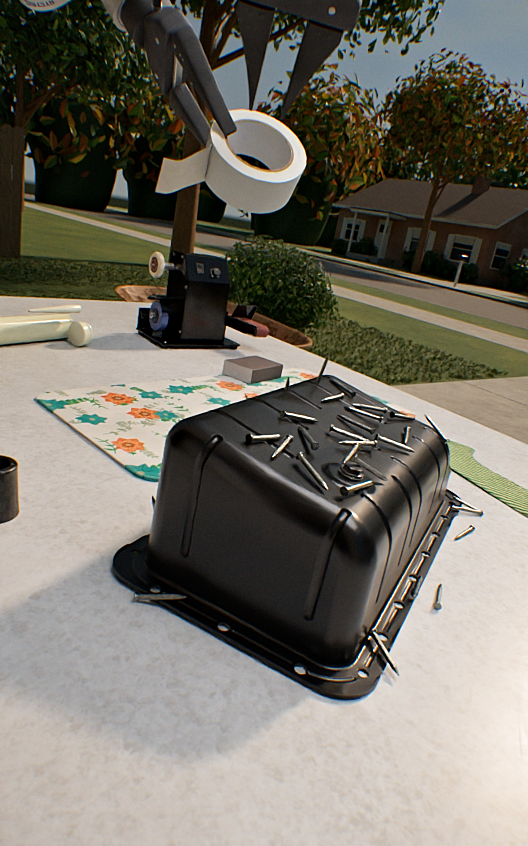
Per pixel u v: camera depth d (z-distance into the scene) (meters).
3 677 0.331
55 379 0.855
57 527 0.487
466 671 0.404
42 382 0.832
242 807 0.282
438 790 0.309
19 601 0.393
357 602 0.367
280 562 0.381
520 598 0.506
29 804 0.265
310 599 0.378
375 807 0.294
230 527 0.396
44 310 0.990
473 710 0.370
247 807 0.282
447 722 0.356
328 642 0.377
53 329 1.034
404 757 0.326
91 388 0.833
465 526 0.625
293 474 0.391
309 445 0.447
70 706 0.320
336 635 0.374
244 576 0.399
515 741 0.350
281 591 0.386
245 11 0.465
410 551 0.515
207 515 0.403
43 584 0.415
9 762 0.282
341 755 0.320
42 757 0.288
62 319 1.053
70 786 0.276
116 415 0.748
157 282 7.937
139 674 0.351
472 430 0.983
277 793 0.292
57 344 1.044
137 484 0.586
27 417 0.701
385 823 0.286
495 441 0.946
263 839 0.268
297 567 0.375
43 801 0.267
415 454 0.514
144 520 0.523
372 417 0.556
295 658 0.384
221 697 0.346
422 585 0.500
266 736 0.324
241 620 0.408
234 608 0.410
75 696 0.327
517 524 0.653
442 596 0.489
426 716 0.358
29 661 0.345
